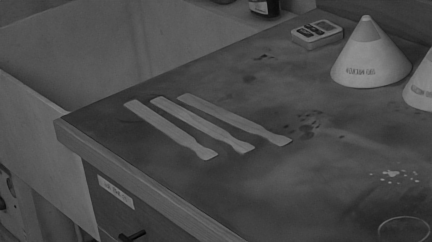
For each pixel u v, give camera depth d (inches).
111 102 80.84
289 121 73.72
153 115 77.53
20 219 118.05
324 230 61.52
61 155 89.00
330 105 74.81
